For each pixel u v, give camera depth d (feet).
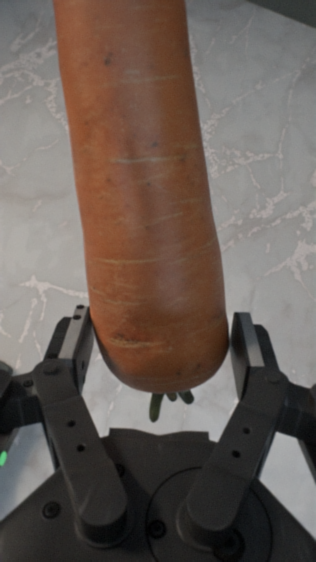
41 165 1.771
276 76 1.933
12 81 1.888
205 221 0.514
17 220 1.698
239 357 0.561
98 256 0.515
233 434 0.402
